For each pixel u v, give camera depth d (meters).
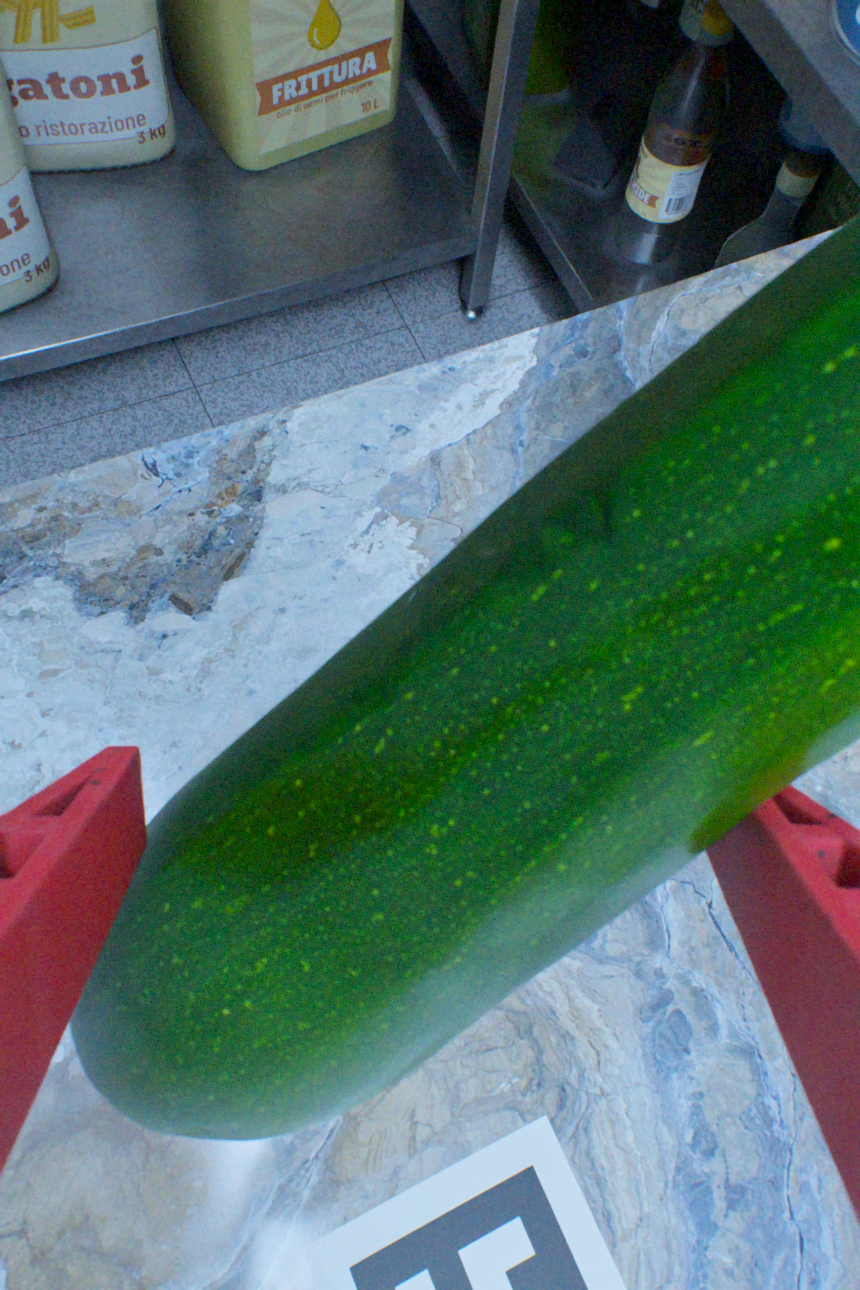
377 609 0.477
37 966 0.109
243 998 0.140
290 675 0.460
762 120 1.553
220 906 0.139
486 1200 0.383
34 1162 0.378
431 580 0.123
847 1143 0.101
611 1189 0.388
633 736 0.104
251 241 1.419
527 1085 0.399
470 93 1.533
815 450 0.087
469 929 0.124
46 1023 0.112
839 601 0.090
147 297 1.366
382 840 0.122
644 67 1.580
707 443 0.093
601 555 0.101
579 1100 0.398
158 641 0.462
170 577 0.475
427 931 0.126
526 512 0.111
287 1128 0.158
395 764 0.120
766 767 0.106
